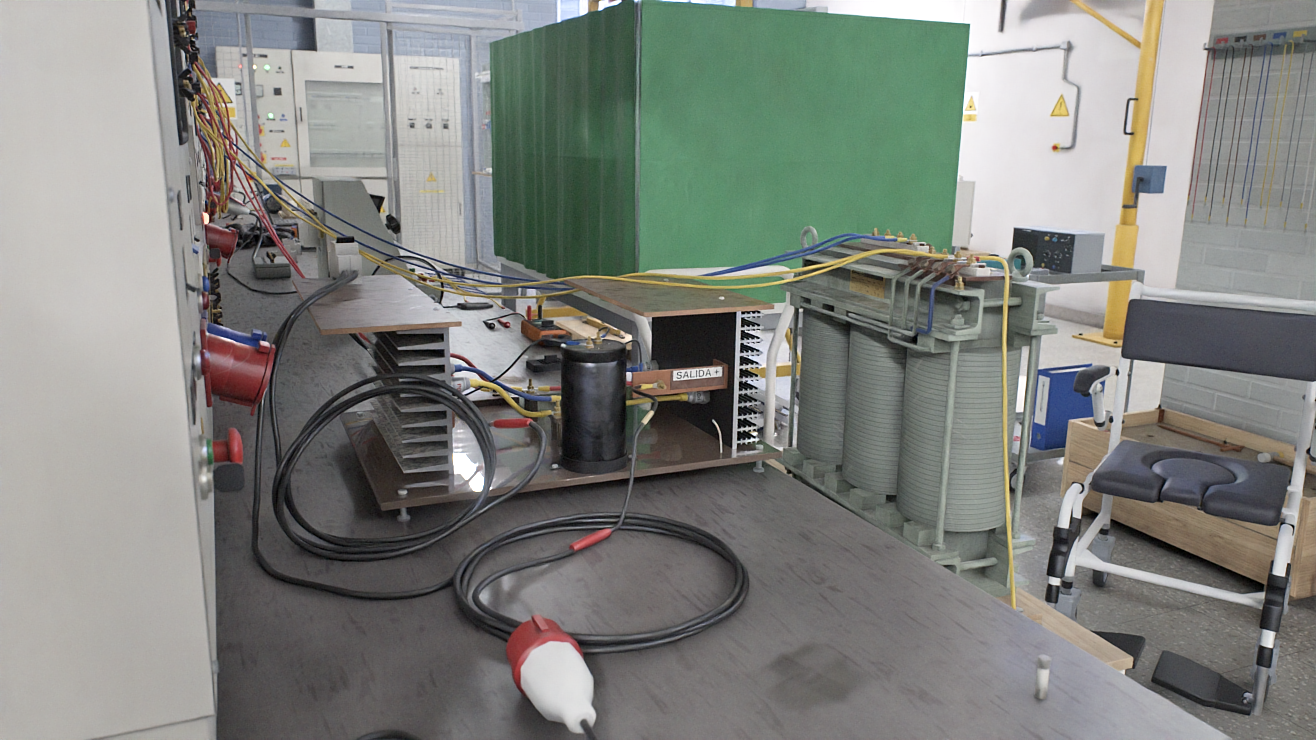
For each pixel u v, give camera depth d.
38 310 0.604
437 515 1.285
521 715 0.846
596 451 1.341
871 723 0.842
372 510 1.299
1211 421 3.676
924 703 0.874
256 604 1.037
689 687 0.892
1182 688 2.297
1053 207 7.715
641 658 0.941
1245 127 3.485
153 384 0.638
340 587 1.058
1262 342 2.678
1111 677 0.922
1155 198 6.878
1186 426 3.752
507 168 3.361
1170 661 2.404
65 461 0.627
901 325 1.437
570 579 1.106
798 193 2.575
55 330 0.610
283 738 0.809
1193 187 3.684
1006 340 1.435
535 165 3.065
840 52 2.533
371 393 1.276
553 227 2.965
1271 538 2.986
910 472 1.468
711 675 0.913
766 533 1.243
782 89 2.494
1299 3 3.285
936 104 2.690
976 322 1.348
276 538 1.205
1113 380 5.761
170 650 0.677
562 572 1.123
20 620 0.636
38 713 0.652
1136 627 2.819
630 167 2.402
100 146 0.599
